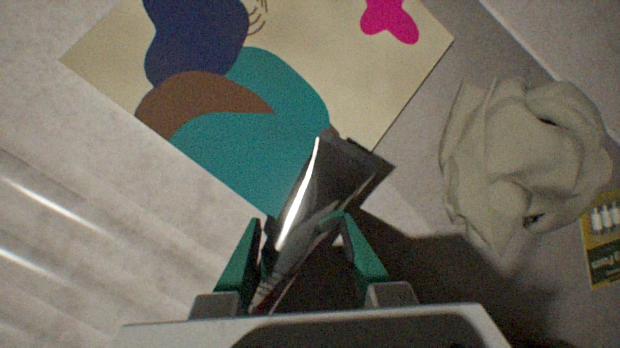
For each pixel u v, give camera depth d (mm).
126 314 143
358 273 115
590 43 222
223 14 152
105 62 138
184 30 147
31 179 134
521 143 138
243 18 154
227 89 152
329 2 167
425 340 67
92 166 140
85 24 140
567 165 136
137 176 145
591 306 219
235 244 156
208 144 149
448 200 177
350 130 169
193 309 87
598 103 224
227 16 152
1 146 133
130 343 67
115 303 142
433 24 183
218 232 154
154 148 147
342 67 168
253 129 155
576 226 217
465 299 192
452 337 67
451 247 190
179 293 149
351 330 69
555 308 210
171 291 148
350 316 72
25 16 135
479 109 166
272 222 161
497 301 198
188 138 147
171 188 149
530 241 206
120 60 140
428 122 187
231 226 156
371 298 92
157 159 147
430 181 186
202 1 150
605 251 222
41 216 135
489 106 162
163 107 144
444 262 188
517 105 145
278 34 159
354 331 69
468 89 187
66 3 139
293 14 161
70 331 140
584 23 221
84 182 143
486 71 198
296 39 161
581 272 217
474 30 196
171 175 149
